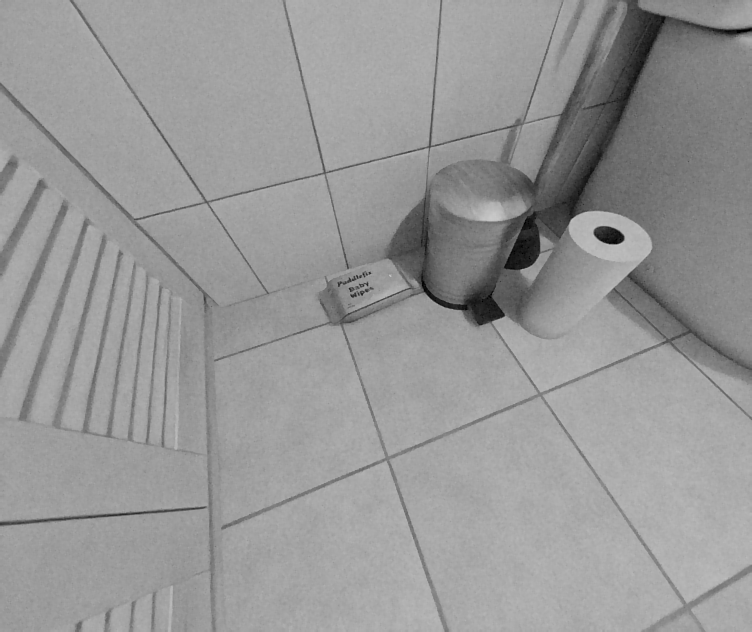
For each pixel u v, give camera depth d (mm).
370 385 546
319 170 487
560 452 469
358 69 395
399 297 620
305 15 336
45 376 254
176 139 386
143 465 315
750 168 399
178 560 317
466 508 434
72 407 267
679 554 394
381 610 378
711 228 480
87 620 224
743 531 404
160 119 364
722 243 474
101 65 312
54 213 316
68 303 300
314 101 406
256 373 570
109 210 402
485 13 395
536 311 541
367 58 389
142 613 265
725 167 425
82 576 225
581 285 439
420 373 554
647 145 517
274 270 628
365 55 385
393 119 464
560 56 477
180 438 387
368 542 417
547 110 550
